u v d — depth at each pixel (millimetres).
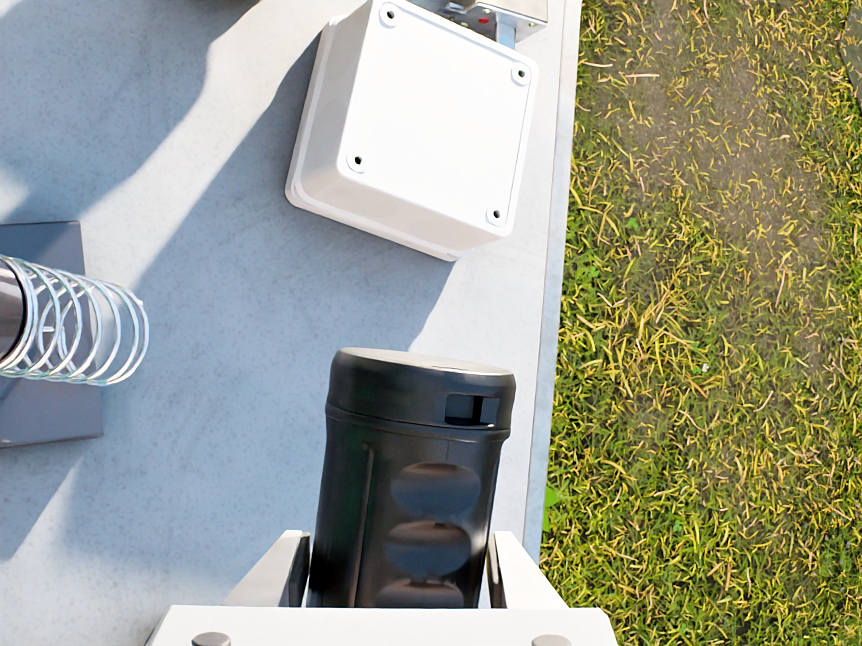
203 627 189
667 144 1522
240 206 570
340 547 274
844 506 1604
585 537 1383
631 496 1423
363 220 586
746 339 1548
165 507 533
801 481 1567
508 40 639
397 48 565
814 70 1687
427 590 273
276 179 581
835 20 1728
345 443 275
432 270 617
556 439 1375
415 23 572
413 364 269
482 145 581
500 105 590
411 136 562
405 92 564
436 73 574
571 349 1406
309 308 581
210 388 551
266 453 560
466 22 639
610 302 1444
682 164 1530
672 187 1517
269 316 570
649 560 1425
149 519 529
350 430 273
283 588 259
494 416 275
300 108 592
